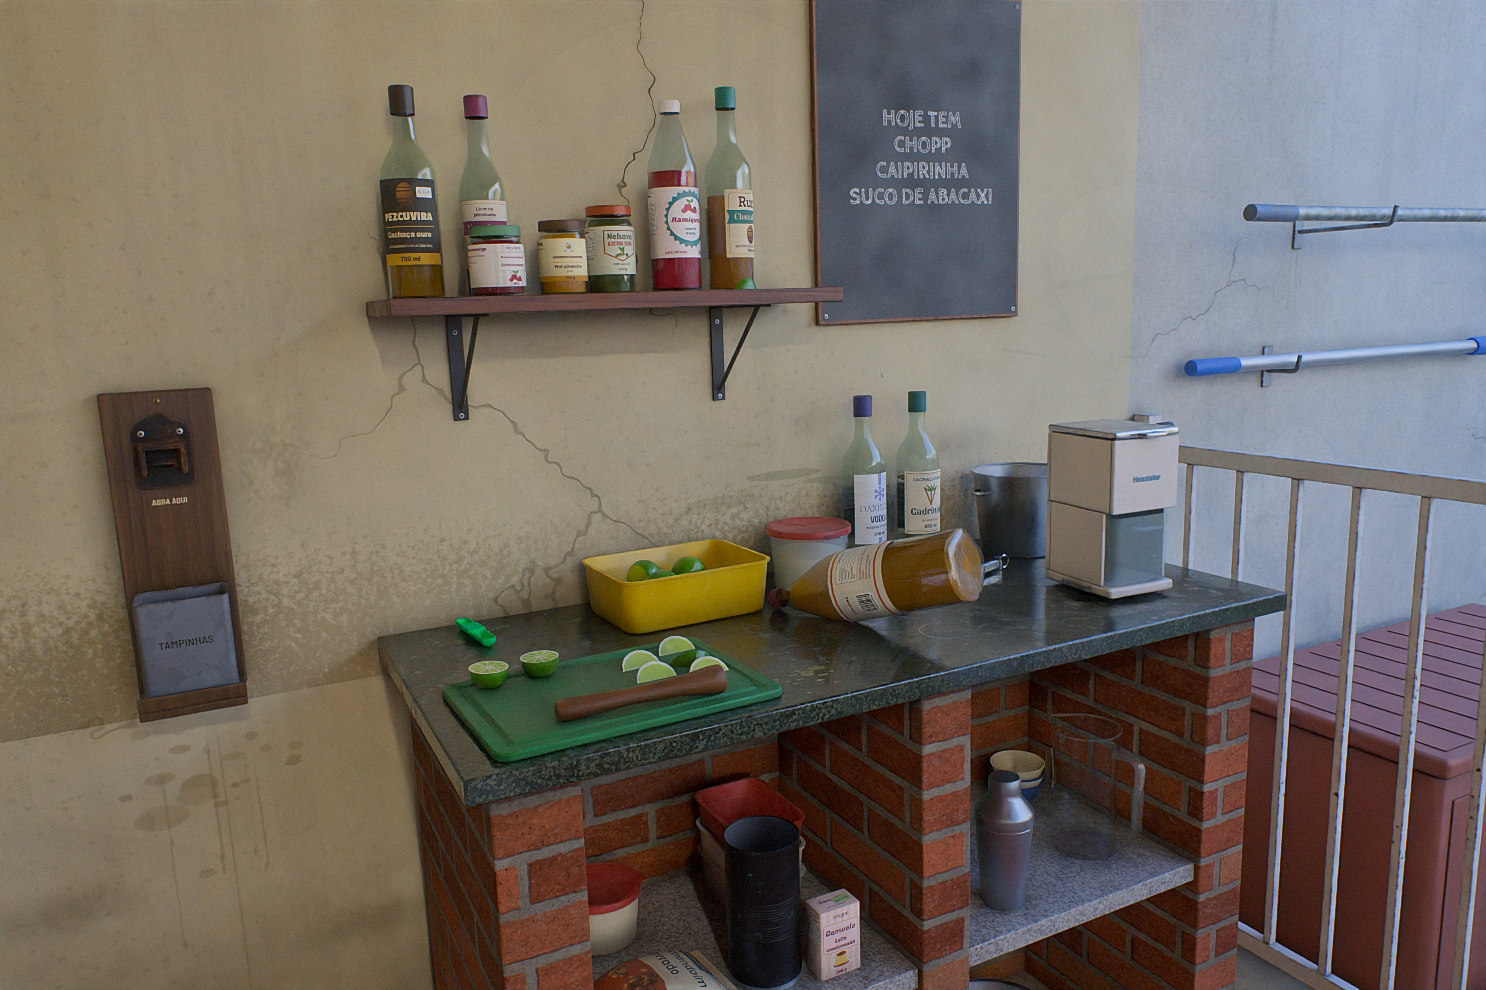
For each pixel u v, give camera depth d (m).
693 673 1.222
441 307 1.323
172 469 1.366
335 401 1.470
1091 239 2.062
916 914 1.411
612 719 1.169
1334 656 2.404
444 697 1.272
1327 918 1.924
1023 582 1.709
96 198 1.308
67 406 1.326
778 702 1.229
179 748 1.442
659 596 1.501
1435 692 2.172
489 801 1.064
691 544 1.715
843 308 1.810
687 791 1.657
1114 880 1.617
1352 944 2.080
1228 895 1.695
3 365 1.289
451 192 1.500
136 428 1.340
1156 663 1.683
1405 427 2.622
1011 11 1.881
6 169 1.262
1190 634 1.617
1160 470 1.572
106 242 1.319
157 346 1.361
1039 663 1.387
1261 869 2.249
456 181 1.501
